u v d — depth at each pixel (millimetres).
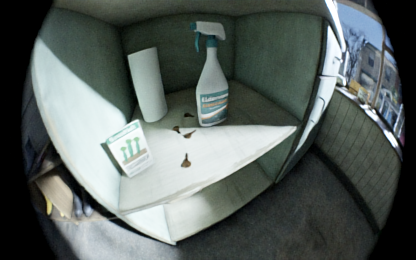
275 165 576
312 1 123
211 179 240
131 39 380
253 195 568
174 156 287
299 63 321
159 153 293
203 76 299
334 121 603
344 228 266
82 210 348
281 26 327
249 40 518
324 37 196
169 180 235
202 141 325
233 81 715
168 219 478
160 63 510
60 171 253
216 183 639
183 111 451
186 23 464
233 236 495
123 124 331
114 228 435
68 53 62
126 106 389
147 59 300
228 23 548
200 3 319
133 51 414
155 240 456
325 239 307
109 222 451
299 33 272
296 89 369
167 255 404
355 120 399
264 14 370
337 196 476
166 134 351
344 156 523
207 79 300
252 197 560
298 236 408
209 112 343
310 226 422
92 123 153
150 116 393
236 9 393
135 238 435
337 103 547
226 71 705
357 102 373
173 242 418
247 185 617
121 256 317
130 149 210
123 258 313
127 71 442
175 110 461
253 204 623
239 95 550
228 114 424
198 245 464
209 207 536
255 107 461
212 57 280
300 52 300
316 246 309
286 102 432
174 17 423
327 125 677
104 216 402
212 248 452
